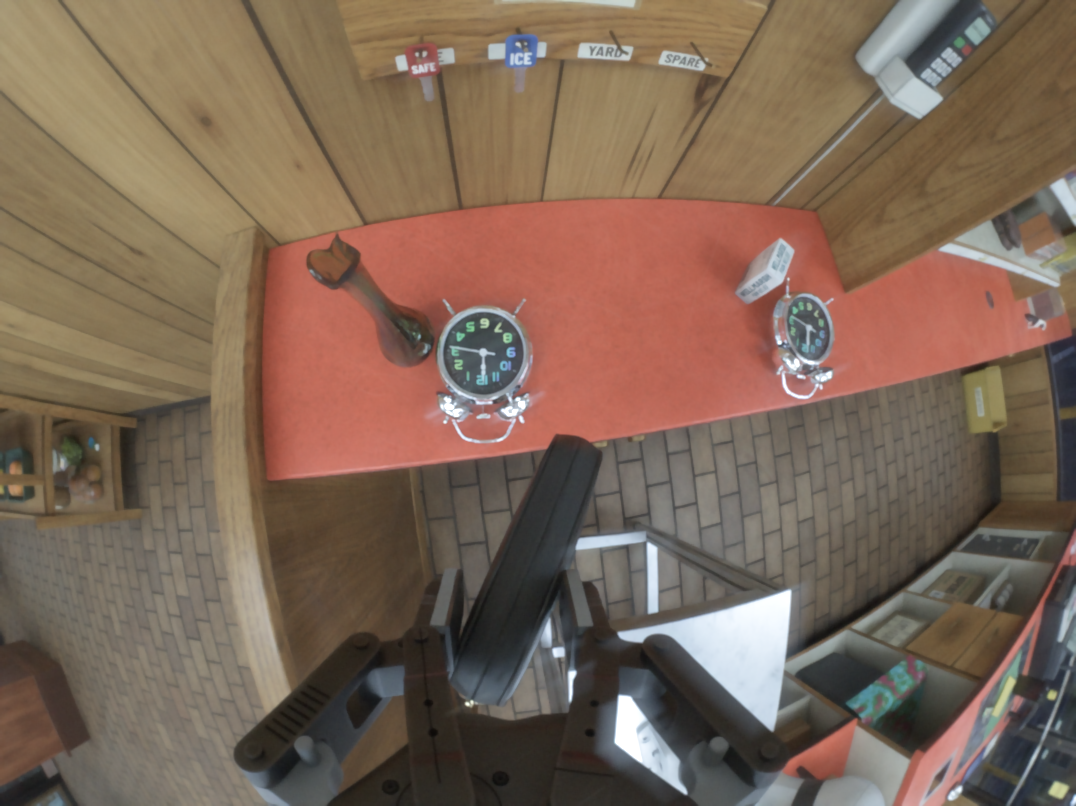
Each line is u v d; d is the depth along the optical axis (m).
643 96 0.334
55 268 0.289
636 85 0.319
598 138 0.400
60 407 0.800
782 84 0.293
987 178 0.204
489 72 0.292
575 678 0.086
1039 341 0.624
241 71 0.209
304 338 0.469
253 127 0.276
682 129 0.385
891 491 1.424
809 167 0.437
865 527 1.390
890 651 0.921
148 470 1.238
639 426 0.478
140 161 0.239
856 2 0.158
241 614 0.356
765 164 0.443
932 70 0.155
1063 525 0.641
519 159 0.426
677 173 0.473
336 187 0.408
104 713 0.945
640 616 0.570
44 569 1.045
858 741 0.638
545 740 0.071
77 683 0.941
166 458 1.255
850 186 0.455
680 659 0.094
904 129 0.305
